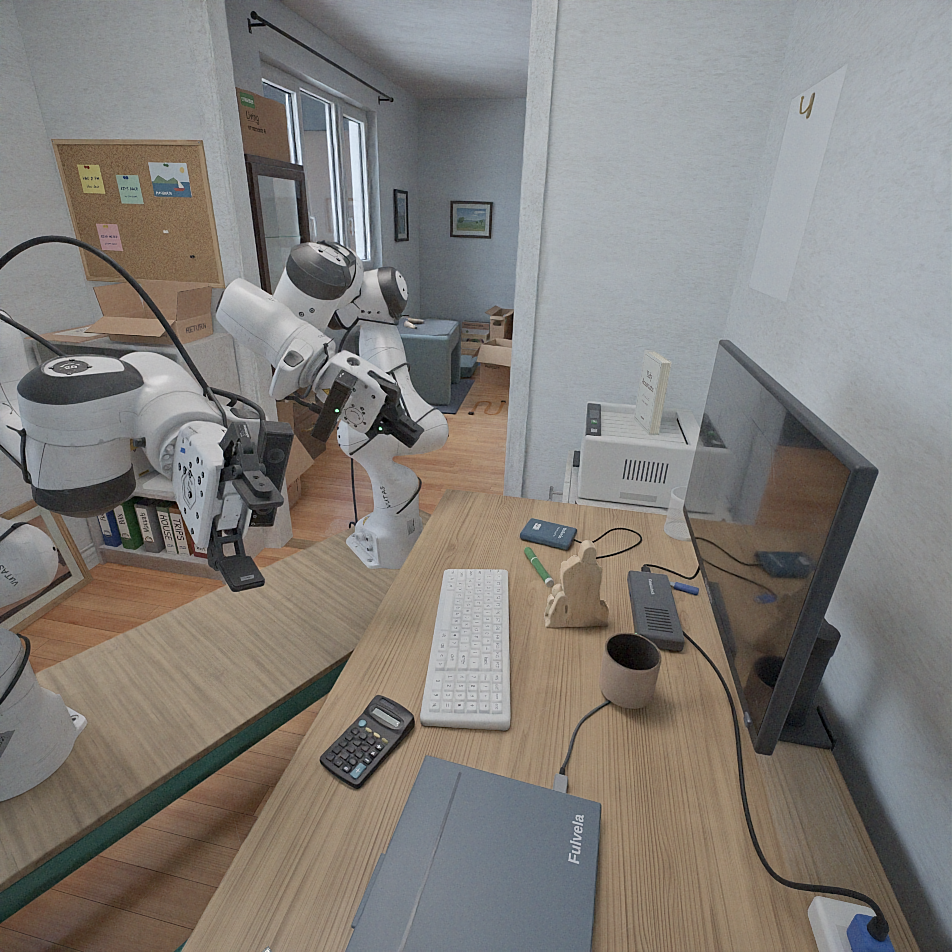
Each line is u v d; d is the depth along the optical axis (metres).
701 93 1.508
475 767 0.698
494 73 4.532
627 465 1.491
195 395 0.611
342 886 0.570
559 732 0.750
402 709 0.750
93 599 2.117
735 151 1.546
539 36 1.521
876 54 0.932
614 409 1.768
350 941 0.508
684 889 0.577
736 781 0.691
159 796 0.843
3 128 1.788
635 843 0.618
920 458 0.692
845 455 0.447
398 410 0.838
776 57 1.445
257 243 2.578
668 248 1.679
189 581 2.238
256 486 0.478
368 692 0.804
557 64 1.548
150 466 2.287
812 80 1.219
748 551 0.646
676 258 1.686
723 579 0.730
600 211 1.675
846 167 0.998
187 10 1.665
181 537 2.213
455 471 3.300
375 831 0.622
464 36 3.650
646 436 1.579
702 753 0.727
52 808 0.785
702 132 1.543
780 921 0.552
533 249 1.742
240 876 0.575
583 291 1.779
